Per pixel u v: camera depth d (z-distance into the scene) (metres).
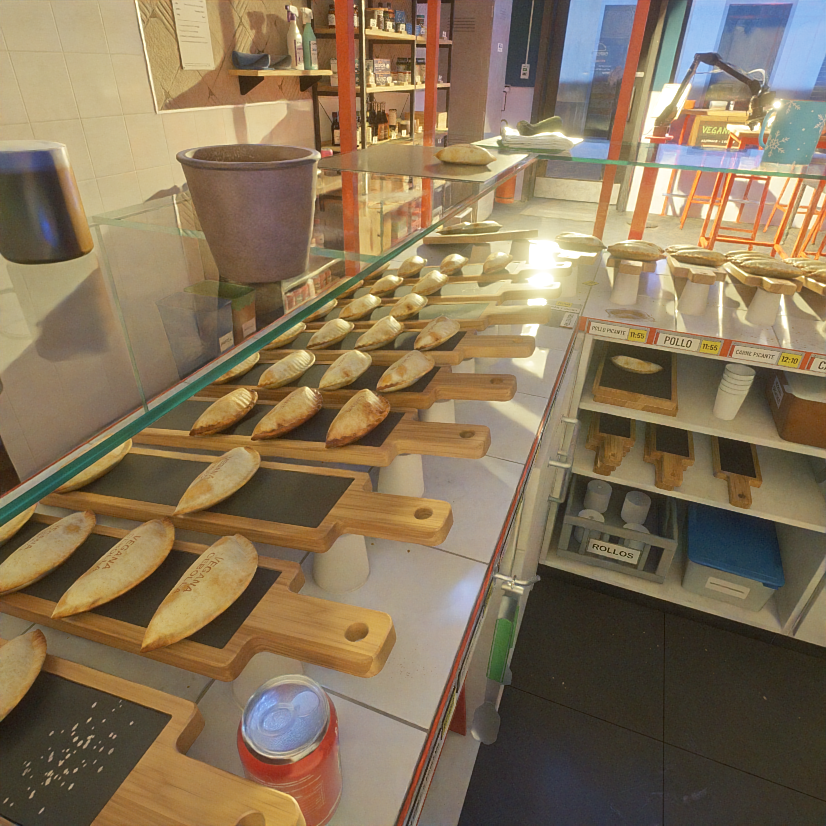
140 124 2.242
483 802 1.218
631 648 1.549
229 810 0.319
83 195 2.077
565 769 1.278
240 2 2.607
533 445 0.825
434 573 0.613
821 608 1.378
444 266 1.254
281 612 0.445
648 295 1.383
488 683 0.698
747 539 1.566
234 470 0.603
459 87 4.863
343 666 0.404
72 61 1.933
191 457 0.696
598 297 1.363
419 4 4.383
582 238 1.460
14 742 0.380
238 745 0.358
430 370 0.782
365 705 0.487
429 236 1.725
